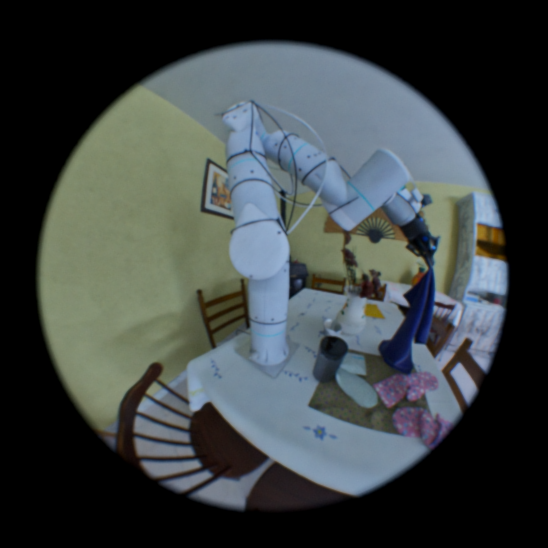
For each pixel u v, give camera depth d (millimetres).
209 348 1067
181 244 756
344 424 133
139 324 479
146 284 537
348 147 765
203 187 793
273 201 225
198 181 748
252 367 331
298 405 204
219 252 1150
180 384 660
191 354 852
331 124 540
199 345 949
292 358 372
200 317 978
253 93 311
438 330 263
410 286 1112
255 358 331
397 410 109
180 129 404
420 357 219
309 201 2100
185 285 828
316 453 85
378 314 566
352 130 535
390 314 572
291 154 207
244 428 145
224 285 1268
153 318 576
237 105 128
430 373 140
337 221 255
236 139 170
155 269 591
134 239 435
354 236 1693
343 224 253
